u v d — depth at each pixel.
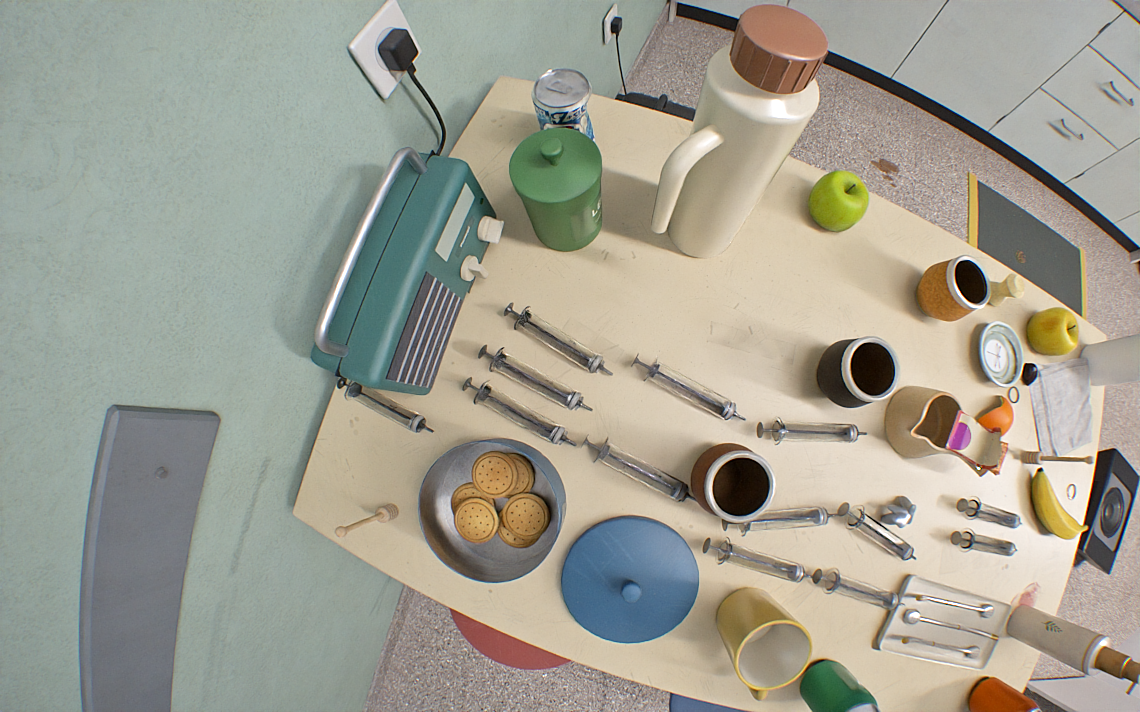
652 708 1.012
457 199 0.382
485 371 0.472
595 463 0.447
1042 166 1.112
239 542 0.397
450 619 1.098
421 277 0.366
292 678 0.560
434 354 0.438
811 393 0.446
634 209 0.498
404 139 0.468
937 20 0.897
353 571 0.724
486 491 0.428
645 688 1.028
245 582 0.416
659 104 0.880
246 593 0.420
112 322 0.204
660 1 1.281
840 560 0.408
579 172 0.370
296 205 0.353
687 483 0.437
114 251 0.191
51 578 0.160
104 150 0.158
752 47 0.200
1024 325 0.438
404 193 0.371
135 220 0.200
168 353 0.262
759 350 0.458
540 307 0.482
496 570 0.402
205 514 0.337
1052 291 1.147
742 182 0.310
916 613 0.373
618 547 0.414
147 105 0.173
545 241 0.477
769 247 0.479
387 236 0.363
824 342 0.455
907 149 1.291
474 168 0.523
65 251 0.154
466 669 1.065
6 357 0.126
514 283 0.489
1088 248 1.169
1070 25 0.605
